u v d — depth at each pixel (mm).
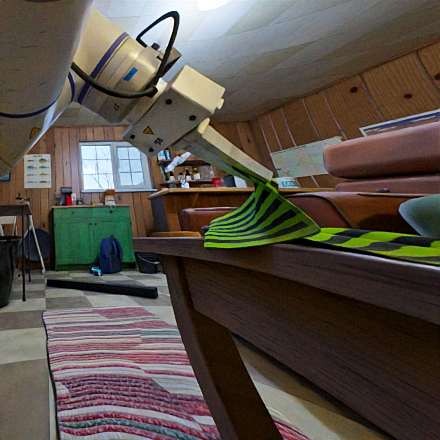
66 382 808
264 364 1112
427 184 1402
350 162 1522
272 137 4114
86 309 1478
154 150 333
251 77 3273
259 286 334
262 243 251
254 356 1145
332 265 220
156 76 273
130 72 273
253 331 358
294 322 315
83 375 842
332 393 315
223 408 434
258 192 291
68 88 275
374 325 273
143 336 1119
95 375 843
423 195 938
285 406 935
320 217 923
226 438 452
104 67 278
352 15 2769
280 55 3004
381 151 1474
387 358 276
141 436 686
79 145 4184
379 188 1466
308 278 232
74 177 4009
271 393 965
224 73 3119
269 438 431
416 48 3377
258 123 4301
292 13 2556
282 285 313
